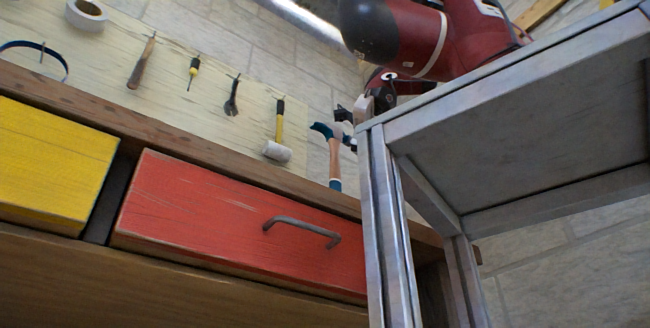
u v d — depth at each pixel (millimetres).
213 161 553
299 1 2109
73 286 539
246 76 1615
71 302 595
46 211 408
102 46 1279
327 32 2309
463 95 457
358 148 517
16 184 404
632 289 813
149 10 1515
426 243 744
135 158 539
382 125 515
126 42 1345
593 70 399
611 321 824
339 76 2081
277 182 603
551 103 486
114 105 508
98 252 455
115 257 463
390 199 444
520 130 526
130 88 1212
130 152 529
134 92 1260
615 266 852
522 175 609
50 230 439
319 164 1632
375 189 473
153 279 516
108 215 482
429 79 801
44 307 615
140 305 604
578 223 947
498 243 1112
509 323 1007
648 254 810
